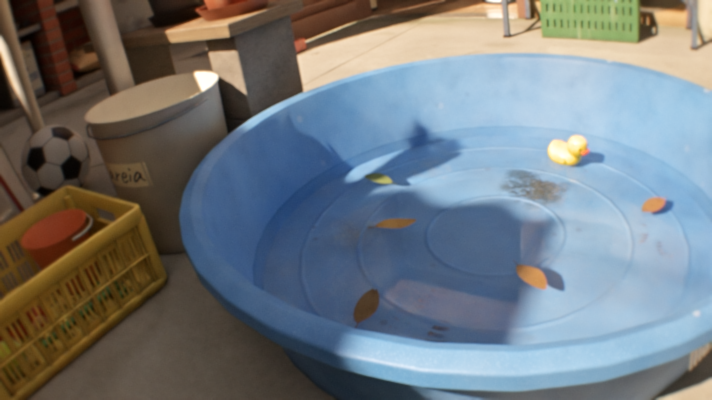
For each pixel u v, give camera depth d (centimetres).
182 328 83.1
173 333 82.1
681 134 89.4
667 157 93.8
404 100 121.8
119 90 114.5
